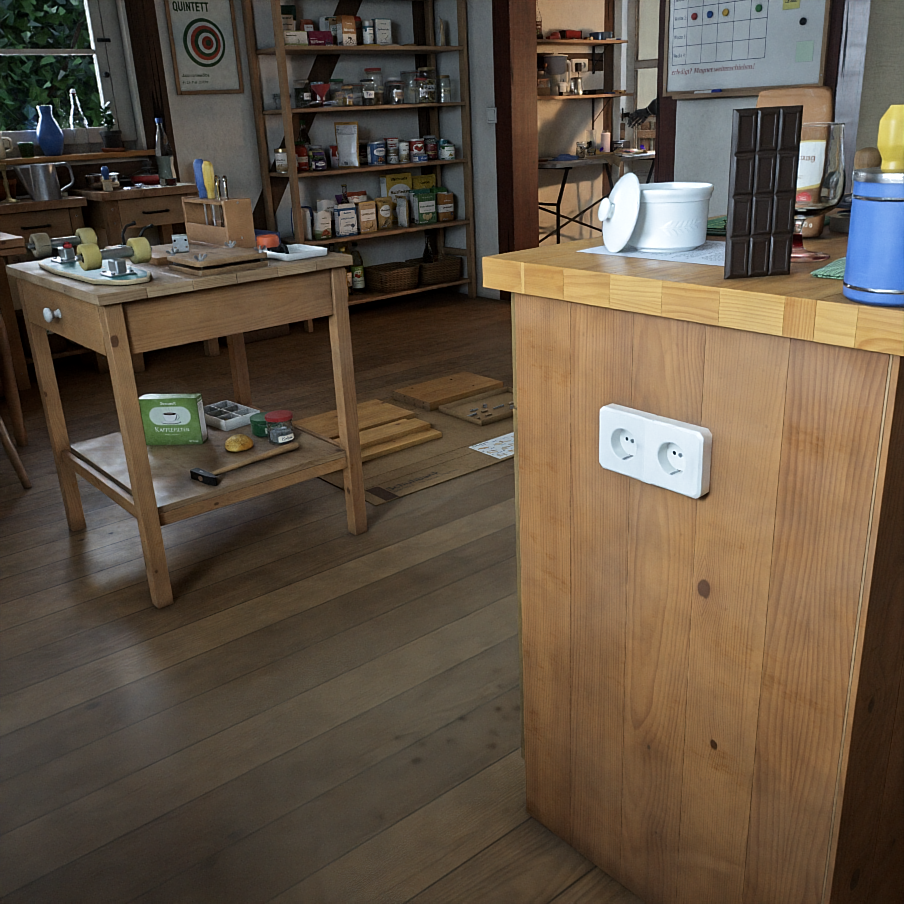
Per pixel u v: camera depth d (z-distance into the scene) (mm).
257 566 2383
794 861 1087
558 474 1232
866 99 3928
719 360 985
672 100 4266
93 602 2243
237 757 1671
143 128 4469
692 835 1212
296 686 1871
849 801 1023
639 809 1282
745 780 1114
